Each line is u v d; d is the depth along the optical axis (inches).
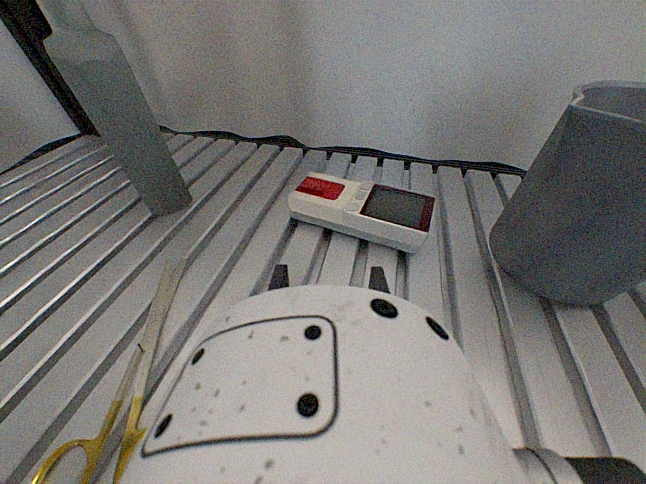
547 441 4.77
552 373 5.62
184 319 6.51
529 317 6.57
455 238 8.60
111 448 4.93
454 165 17.79
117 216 9.53
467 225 9.07
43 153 28.21
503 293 7.10
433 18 8.93
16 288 7.12
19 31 10.80
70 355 5.85
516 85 9.74
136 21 11.08
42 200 10.26
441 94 10.33
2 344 6.01
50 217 9.29
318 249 8.56
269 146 13.34
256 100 12.69
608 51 8.33
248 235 9.03
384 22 9.61
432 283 7.31
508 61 9.17
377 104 11.72
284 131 14.18
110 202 9.93
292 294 2.31
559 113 9.95
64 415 5.19
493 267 7.82
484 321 6.49
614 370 5.66
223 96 13.19
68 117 13.88
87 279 7.64
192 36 11.50
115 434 4.97
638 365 5.73
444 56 9.49
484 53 9.10
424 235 7.39
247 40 10.89
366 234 8.19
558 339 6.45
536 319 6.53
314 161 12.24
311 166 11.91
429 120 11.20
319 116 12.09
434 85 10.25
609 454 4.72
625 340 6.14
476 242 8.47
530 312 6.67
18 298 7.10
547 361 5.80
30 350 5.91
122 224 9.03
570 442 4.76
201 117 14.16
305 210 8.67
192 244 8.36
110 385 5.42
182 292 7.07
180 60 12.13
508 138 11.38
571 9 8.06
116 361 5.76
